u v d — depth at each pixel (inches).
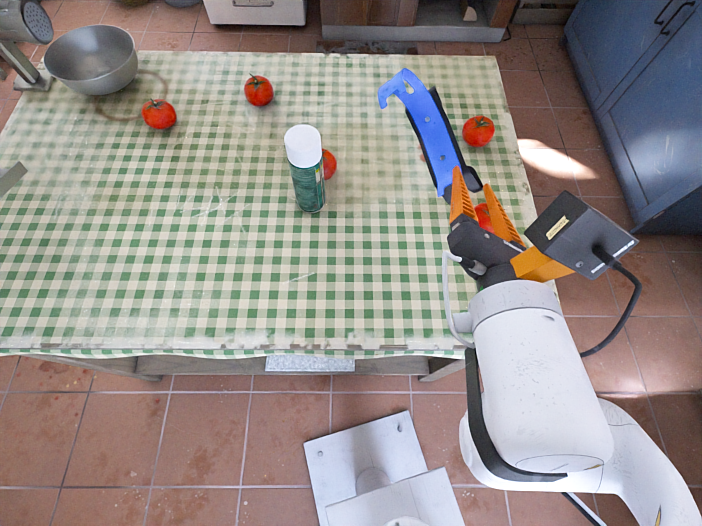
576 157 70.59
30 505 44.94
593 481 10.72
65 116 32.89
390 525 22.34
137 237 27.69
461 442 12.68
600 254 10.57
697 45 51.00
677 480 8.84
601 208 65.55
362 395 51.14
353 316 25.32
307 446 47.83
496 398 10.07
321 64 36.52
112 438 48.27
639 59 60.87
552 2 83.73
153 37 83.84
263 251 27.37
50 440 48.04
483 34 83.34
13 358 52.47
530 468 9.63
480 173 30.92
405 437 48.50
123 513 44.76
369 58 37.04
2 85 76.28
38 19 29.48
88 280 26.12
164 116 30.96
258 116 33.31
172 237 27.74
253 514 44.95
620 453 10.52
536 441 8.75
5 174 22.18
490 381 10.51
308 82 35.36
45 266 26.53
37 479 46.13
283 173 30.55
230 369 44.80
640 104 60.75
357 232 28.22
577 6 76.99
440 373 42.94
